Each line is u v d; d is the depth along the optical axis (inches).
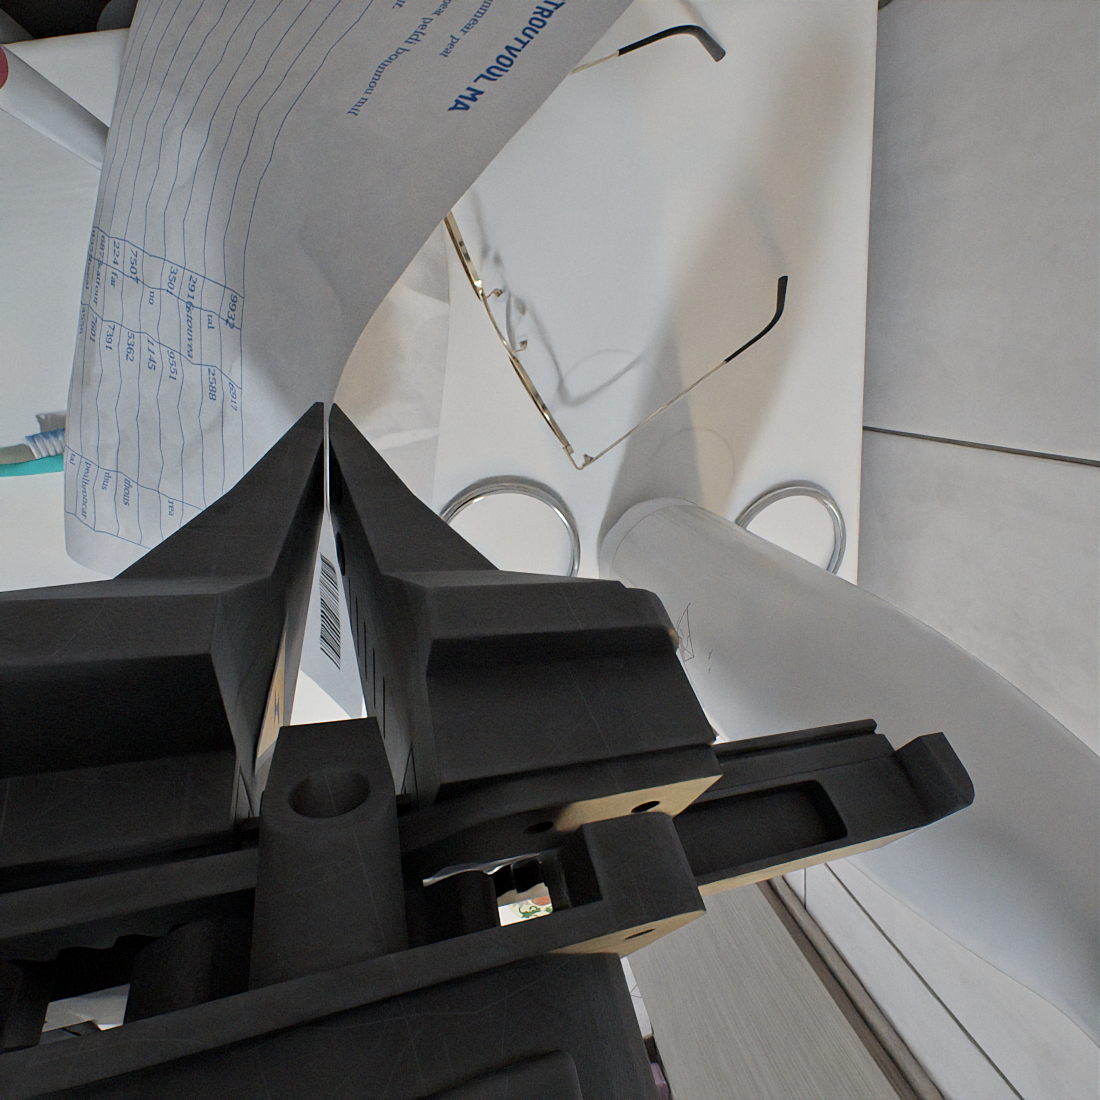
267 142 4.81
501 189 9.20
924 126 10.28
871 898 17.89
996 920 4.24
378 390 8.94
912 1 9.95
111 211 5.92
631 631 2.29
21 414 8.74
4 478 8.96
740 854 2.92
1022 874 4.13
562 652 2.27
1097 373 8.63
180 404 6.07
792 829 3.09
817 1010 21.09
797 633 6.31
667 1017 43.14
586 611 2.25
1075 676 10.06
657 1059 75.06
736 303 10.68
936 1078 16.92
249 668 2.44
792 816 3.14
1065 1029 12.05
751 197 10.11
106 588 2.05
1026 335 9.47
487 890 2.23
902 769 3.31
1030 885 4.09
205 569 2.64
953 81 9.62
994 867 4.26
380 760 1.99
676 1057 42.65
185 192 5.32
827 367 11.53
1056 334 9.04
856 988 19.65
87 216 8.15
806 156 10.09
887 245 11.60
